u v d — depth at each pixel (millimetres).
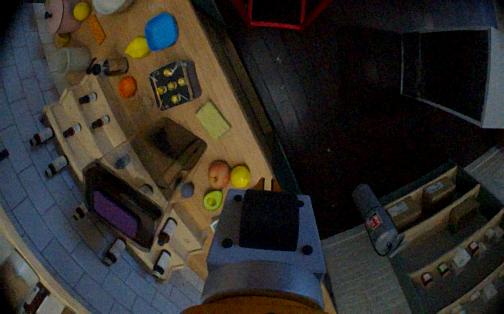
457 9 846
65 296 231
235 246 101
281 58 1286
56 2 291
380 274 1345
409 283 940
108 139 561
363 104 1374
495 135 1255
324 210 1828
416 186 1556
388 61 1203
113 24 452
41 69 394
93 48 483
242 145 621
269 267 82
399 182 1647
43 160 389
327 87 1348
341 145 1535
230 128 599
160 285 705
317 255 98
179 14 452
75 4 362
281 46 1249
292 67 1308
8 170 253
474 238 828
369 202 1457
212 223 720
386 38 1128
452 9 864
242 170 598
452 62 661
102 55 498
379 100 1345
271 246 100
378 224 1249
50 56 434
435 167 1543
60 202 423
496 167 1159
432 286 970
